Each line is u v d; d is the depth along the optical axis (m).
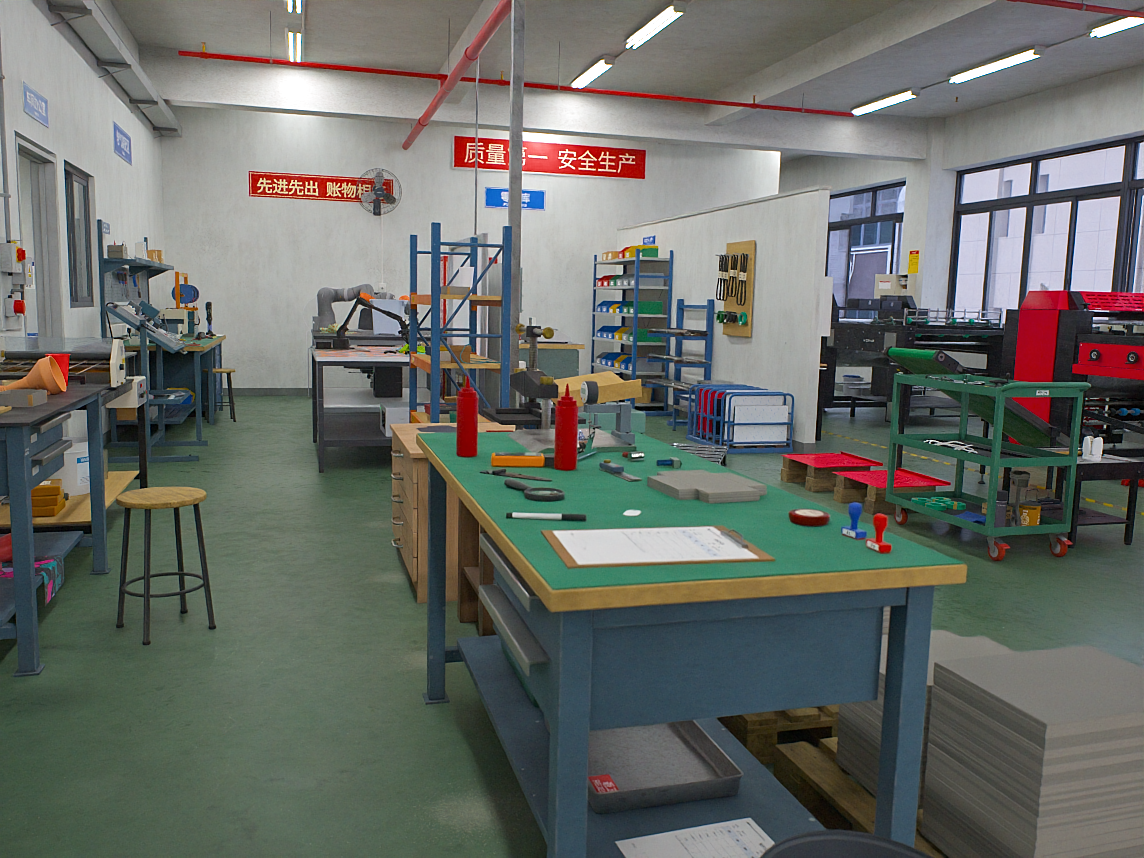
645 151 12.465
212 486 6.016
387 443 6.690
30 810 2.219
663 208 12.659
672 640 1.502
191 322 9.363
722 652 1.530
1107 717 1.689
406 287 11.846
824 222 7.723
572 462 2.270
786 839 1.469
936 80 9.974
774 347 8.422
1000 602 4.011
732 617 1.476
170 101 9.609
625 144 12.396
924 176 12.039
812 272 7.784
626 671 1.486
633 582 1.369
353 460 7.111
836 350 11.194
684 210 12.746
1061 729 1.659
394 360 6.617
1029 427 6.278
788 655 1.566
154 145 10.340
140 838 2.117
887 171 13.065
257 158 11.162
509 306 4.771
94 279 7.347
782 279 8.268
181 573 3.563
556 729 1.421
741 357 9.053
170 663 3.122
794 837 1.479
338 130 11.375
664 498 1.971
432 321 4.672
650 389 10.859
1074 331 7.556
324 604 3.761
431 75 8.558
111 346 5.035
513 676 2.619
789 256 8.145
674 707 1.519
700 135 11.129
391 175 11.616
